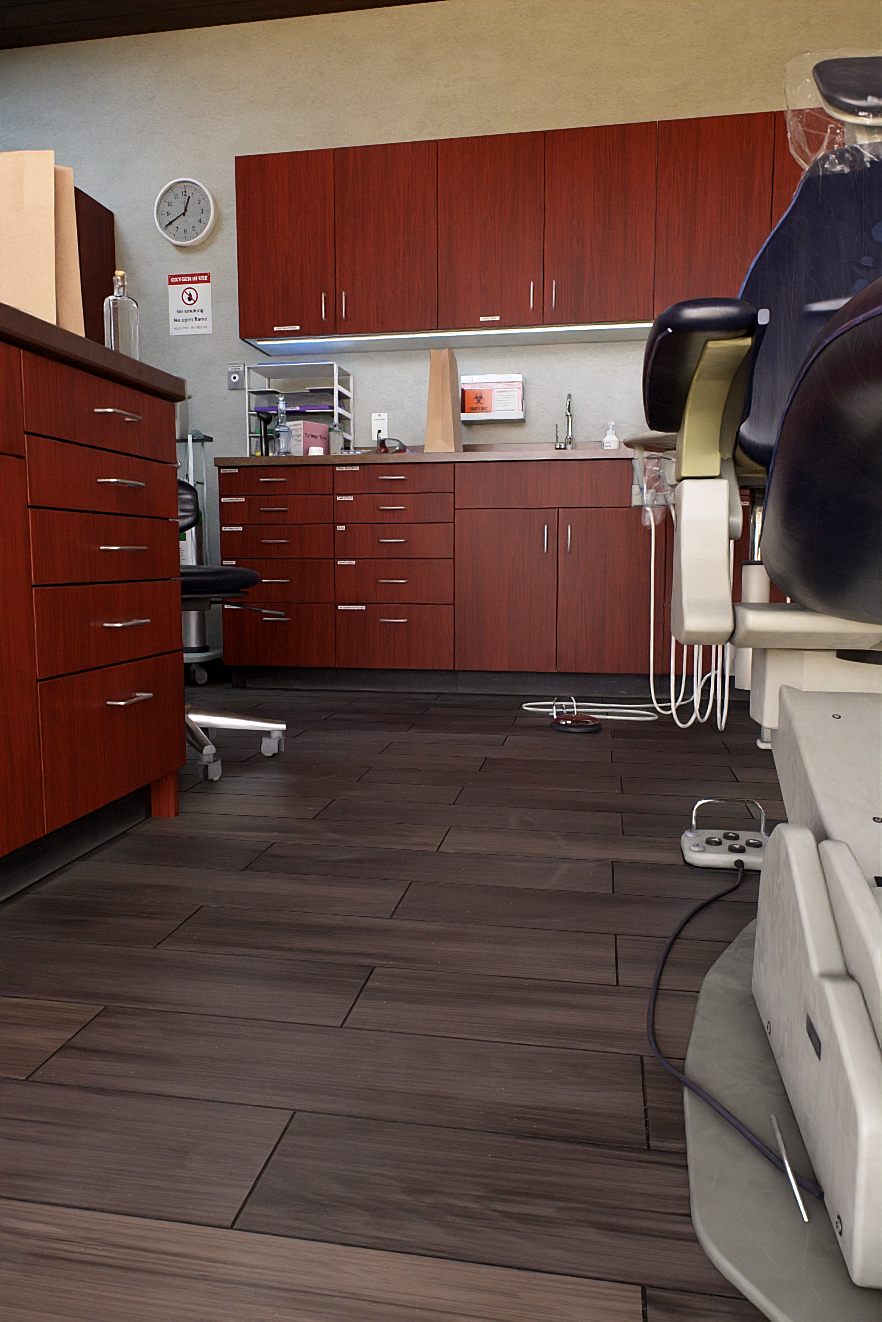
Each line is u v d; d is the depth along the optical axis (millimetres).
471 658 3338
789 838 866
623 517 3188
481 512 3274
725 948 1196
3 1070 913
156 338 4012
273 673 3566
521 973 1125
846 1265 644
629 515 3183
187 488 2475
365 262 3488
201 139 3881
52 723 1357
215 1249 676
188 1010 1034
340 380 3887
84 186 3995
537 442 3769
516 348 3743
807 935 777
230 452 4009
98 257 3871
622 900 1364
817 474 724
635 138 3270
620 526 3193
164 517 1693
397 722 2842
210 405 4002
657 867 1509
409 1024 1002
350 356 3868
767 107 3481
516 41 3615
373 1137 807
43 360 1319
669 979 1108
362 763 2275
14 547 1262
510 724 2805
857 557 788
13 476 1257
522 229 3373
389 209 3450
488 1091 876
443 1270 656
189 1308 623
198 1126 823
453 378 3253
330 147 3788
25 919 1295
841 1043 664
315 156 3478
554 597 3261
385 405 3865
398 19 3685
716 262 3267
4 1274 653
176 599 1746
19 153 1566
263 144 3836
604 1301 629
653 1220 705
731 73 3490
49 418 1336
